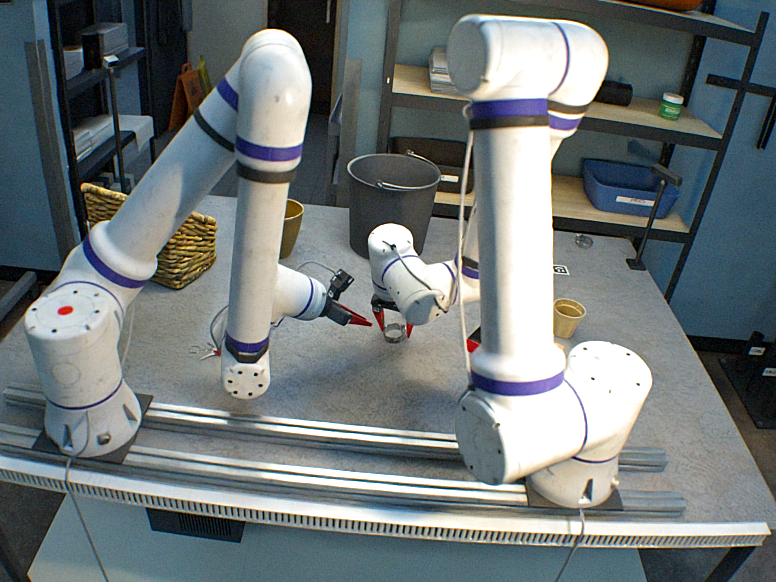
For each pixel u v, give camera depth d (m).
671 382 1.561
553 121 0.977
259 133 0.941
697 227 2.279
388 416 1.370
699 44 2.318
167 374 1.407
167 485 1.144
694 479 1.274
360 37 2.402
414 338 1.623
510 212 0.888
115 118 1.876
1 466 1.116
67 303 1.060
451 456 1.268
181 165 1.081
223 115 1.046
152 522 1.722
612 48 2.376
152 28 4.604
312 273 1.844
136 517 1.777
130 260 1.157
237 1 5.240
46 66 2.532
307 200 4.292
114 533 1.717
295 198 4.302
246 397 1.218
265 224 1.042
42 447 1.117
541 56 0.845
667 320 1.816
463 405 1.019
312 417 1.343
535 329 0.931
